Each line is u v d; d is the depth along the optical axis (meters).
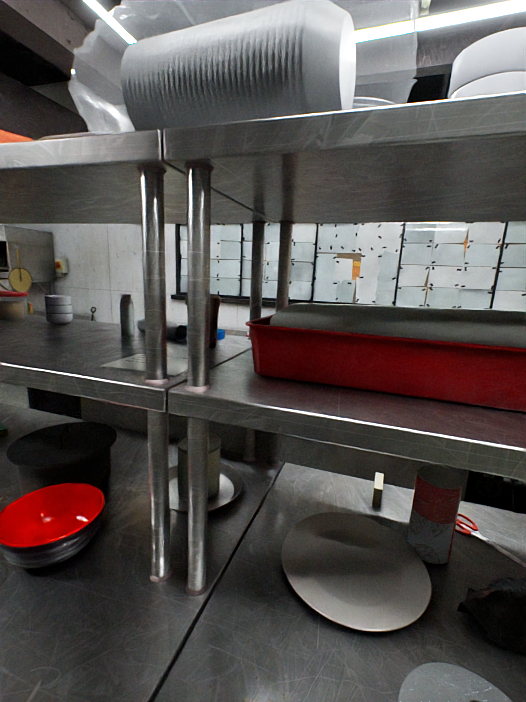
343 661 0.497
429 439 0.404
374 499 0.835
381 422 0.428
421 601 0.579
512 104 0.324
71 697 0.443
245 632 0.530
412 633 0.542
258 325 0.564
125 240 3.041
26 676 0.464
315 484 0.918
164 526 0.594
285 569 0.626
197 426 0.525
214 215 0.830
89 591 0.587
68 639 0.511
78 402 3.150
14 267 2.986
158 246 0.495
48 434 0.884
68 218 1.001
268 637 0.525
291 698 0.452
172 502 0.818
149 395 0.523
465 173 0.442
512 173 0.435
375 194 0.564
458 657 0.511
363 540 0.716
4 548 0.587
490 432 0.414
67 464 0.762
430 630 0.549
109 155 0.468
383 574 0.636
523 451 0.376
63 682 0.459
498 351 0.468
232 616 0.554
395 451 0.420
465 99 0.335
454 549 0.717
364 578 0.625
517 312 0.614
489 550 0.720
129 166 0.476
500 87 0.475
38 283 3.454
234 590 0.599
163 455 0.566
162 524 0.591
